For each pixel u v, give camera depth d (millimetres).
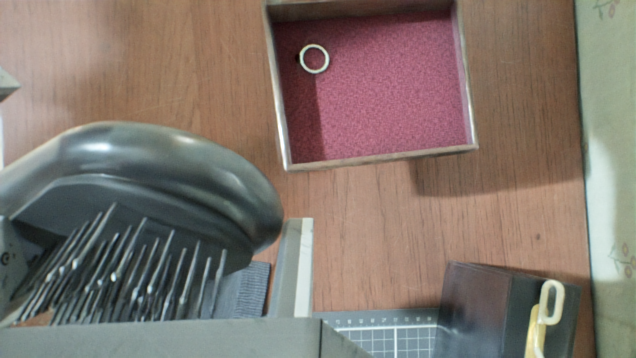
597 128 471
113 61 443
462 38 389
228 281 448
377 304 466
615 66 438
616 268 454
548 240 488
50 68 437
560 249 489
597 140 472
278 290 128
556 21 494
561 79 493
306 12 378
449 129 405
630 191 425
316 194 461
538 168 488
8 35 434
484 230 480
